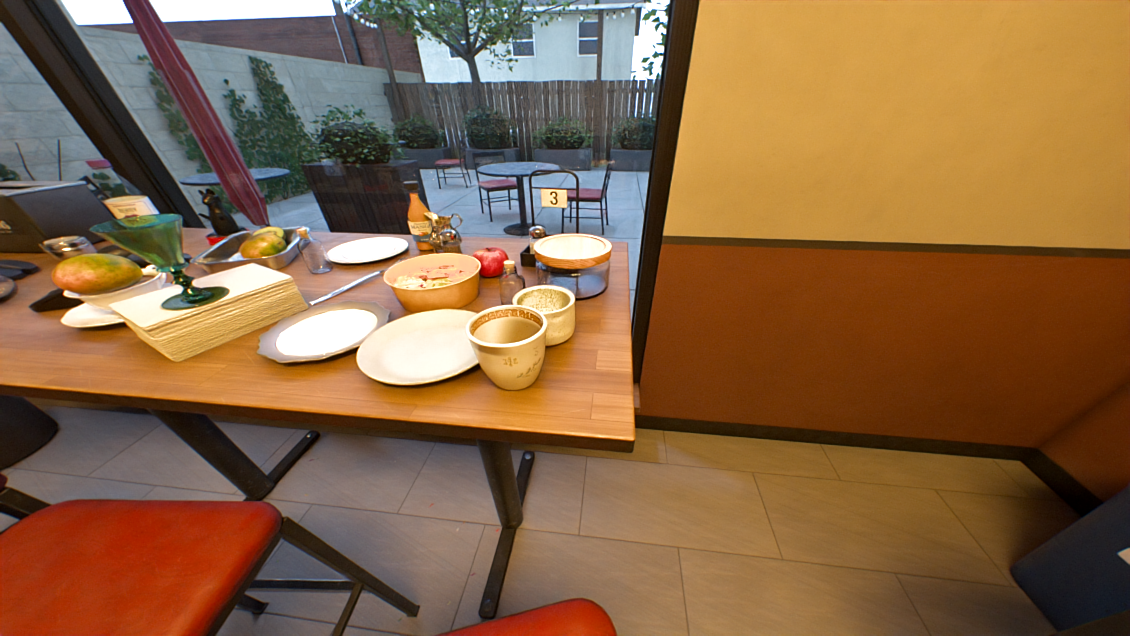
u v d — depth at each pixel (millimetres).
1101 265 914
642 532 1164
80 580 469
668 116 842
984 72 717
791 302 1083
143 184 1140
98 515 550
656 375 1335
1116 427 1130
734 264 1030
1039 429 1276
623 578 1052
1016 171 813
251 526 536
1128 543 807
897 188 862
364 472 1362
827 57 731
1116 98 718
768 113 801
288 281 550
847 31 704
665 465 1378
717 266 1040
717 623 960
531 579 1052
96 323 529
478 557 1104
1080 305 984
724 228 970
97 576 473
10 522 1209
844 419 1360
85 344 503
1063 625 920
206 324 481
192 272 718
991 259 937
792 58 739
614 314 563
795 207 916
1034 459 1334
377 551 1121
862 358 1178
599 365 454
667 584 1038
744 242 987
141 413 1633
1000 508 1223
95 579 470
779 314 1113
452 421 376
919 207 882
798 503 1244
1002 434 1311
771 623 959
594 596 1014
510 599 1010
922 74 730
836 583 1037
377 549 1126
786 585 1034
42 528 532
